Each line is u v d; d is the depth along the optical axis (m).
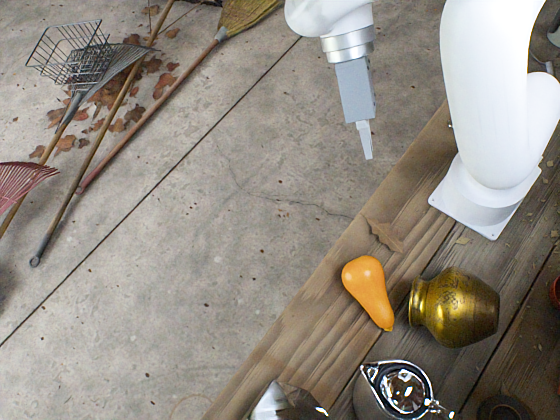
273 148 1.907
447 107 0.904
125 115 2.080
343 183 1.792
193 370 1.527
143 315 1.635
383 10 2.209
